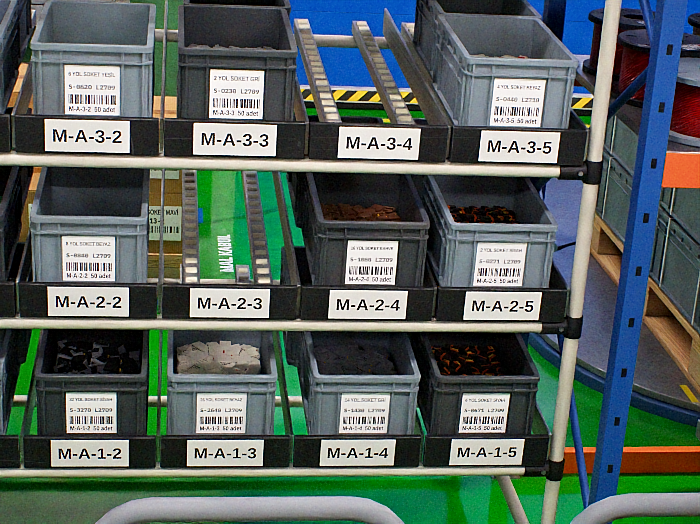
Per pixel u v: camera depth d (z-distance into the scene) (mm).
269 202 5290
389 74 2794
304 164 2399
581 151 2441
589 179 2468
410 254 2490
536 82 2400
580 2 6637
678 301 3981
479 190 2762
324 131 2373
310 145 2381
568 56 2420
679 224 3993
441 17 2609
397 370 2775
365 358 2793
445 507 3282
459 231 2482
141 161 2363
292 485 3335
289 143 2375
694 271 3862
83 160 2351
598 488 2632
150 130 2338
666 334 4124
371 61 2872
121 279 2447
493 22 2641
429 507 3277
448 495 3334
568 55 2422
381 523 1431
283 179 5567
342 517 1424
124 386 2516
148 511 1396
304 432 3589
